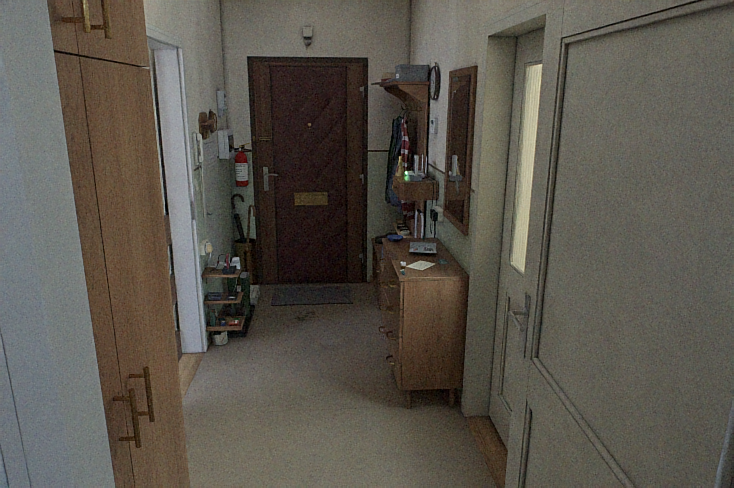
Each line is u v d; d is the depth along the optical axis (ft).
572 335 4.499
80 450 1.882
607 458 3.823
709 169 2.801
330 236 16.129
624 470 3.670
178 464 5.085
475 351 9.258
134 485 3.935
